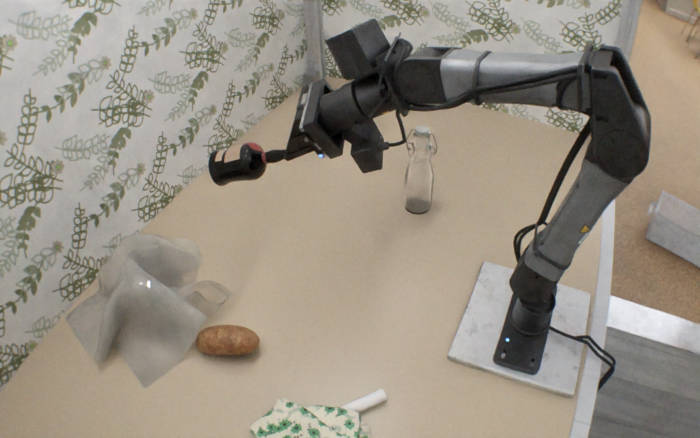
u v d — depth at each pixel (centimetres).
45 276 68.5
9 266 60.3
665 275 168.8
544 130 113.4
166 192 94.9
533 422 58.4
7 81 51.2
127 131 79.2
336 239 86.9
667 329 148.6
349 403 61.1
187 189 99.9
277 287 78.9
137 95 78.6
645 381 134.4
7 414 57.3
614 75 35.8
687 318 151.2
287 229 89.3
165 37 79.8
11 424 56.0
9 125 54.2
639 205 202.5
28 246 63.6
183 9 81.2
